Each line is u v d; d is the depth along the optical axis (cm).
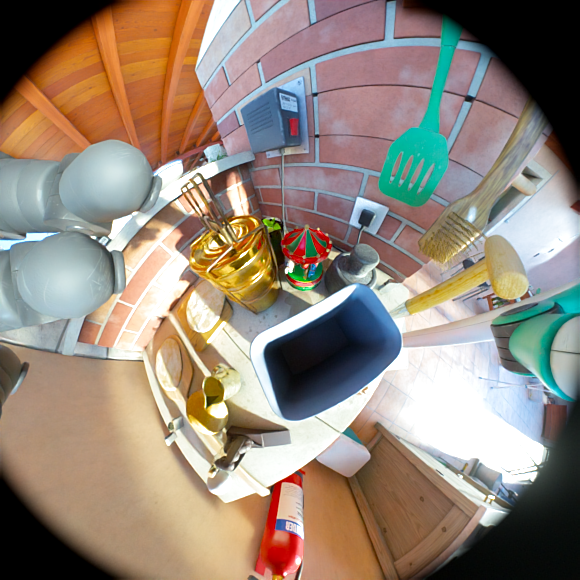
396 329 10.1
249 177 32.6
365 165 11.6
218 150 204.6
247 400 20.4
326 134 10.6
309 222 36.3
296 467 9.2
